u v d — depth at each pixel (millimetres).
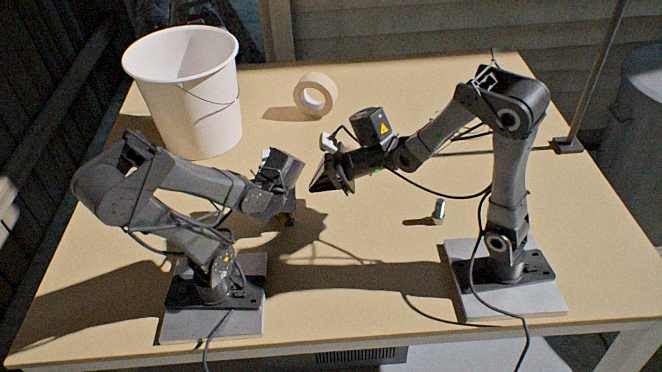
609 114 1807
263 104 1477
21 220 2029
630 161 1831
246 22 3704
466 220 1101
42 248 2130
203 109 1183
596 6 1958
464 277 958
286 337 907
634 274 979
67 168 2412
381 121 962
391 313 935
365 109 998
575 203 1126
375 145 999
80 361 902
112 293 995
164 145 1348
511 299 929
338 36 1973
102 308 970
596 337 1725
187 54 1331
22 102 2090
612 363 1106
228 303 936
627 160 1837
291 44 1898
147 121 1435
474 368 1416
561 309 910
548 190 1160
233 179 823
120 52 3153
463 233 1073
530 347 1457
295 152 1303
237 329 906
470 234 1070
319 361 1396
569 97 2254
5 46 2005
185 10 2420
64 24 2491
